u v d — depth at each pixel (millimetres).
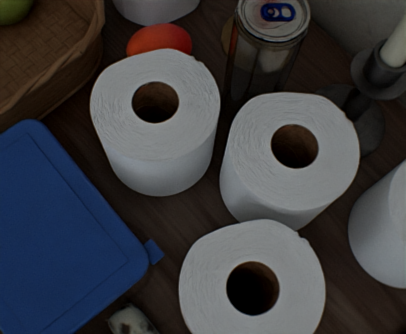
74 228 377
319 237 452
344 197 466
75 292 360
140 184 431
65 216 380
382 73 375
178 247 444
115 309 423
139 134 374
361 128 474
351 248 448
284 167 369
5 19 487
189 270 339
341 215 460
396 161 482
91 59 479
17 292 358
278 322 328
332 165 370
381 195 381
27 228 376
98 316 420
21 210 381
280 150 438
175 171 398
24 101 432
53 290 360
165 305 426
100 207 385
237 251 345
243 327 326
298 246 347
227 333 325
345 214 460
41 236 374
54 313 354
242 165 368
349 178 367
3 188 387
